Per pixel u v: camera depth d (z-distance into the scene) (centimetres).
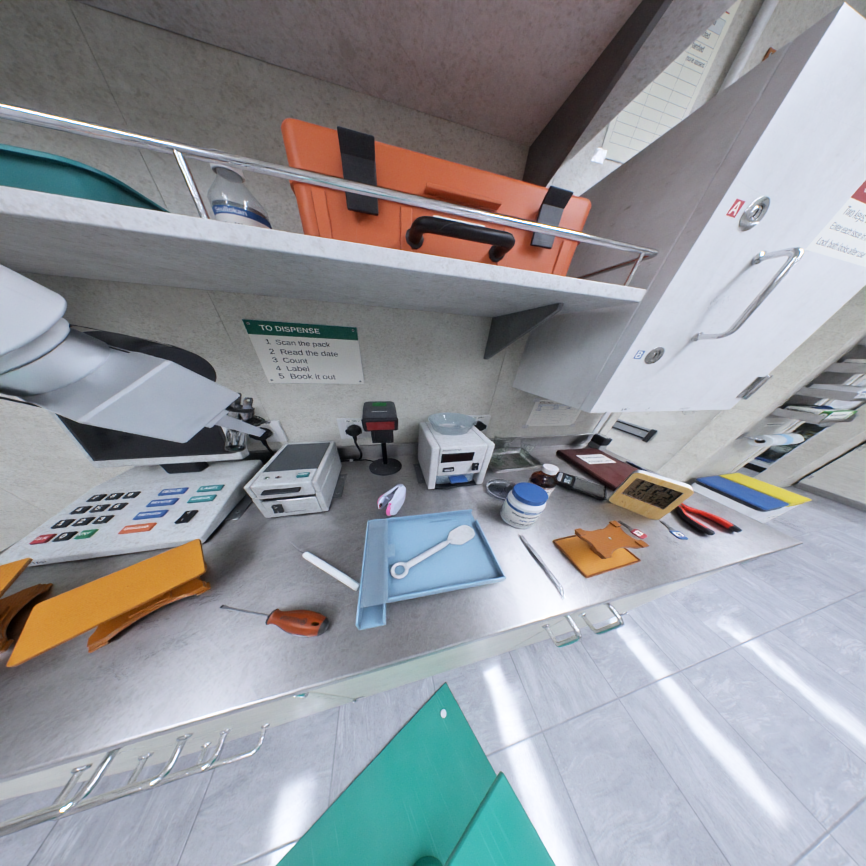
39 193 14.2
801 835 51.2
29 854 45.1
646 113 34.7
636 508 48.2
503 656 78.2
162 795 51.5
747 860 48.3
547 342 48.0
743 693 72.7
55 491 52.7
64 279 32.5
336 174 20.8
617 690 71.8
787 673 78.0
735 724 66.4
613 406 39.8
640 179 29.5
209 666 22.7
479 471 51.9
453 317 47.6
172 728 19.1
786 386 95.2
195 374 13.0
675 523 46.2
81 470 50.9
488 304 35.0
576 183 38.2
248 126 28.0
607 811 52.6
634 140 36.3
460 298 31.9
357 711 64.8
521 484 42.2
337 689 35.5
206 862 45.3
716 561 38.0
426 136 31.5
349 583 30.5
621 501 49.8
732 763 59.9
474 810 51.3
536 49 23.1
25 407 41.2
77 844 46.2
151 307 36.4
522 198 24.8
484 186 23.5
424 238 25.1
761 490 120.0
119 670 22.1
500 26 21.6
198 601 28.1
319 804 51.5
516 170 35.6
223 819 49.4
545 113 29.3
